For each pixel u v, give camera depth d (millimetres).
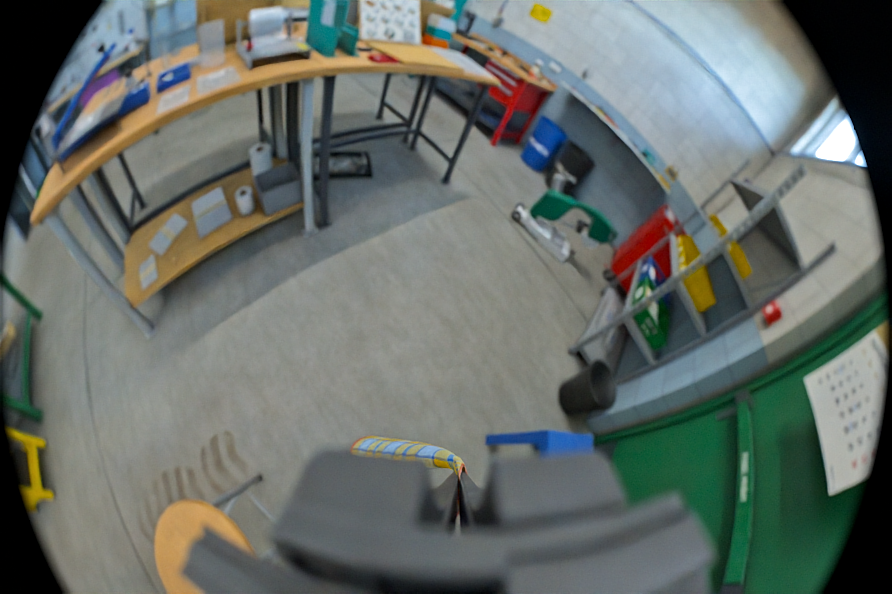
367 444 216
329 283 1281
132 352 687
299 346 1101
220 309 996
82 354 476
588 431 1505
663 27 999
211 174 1234
